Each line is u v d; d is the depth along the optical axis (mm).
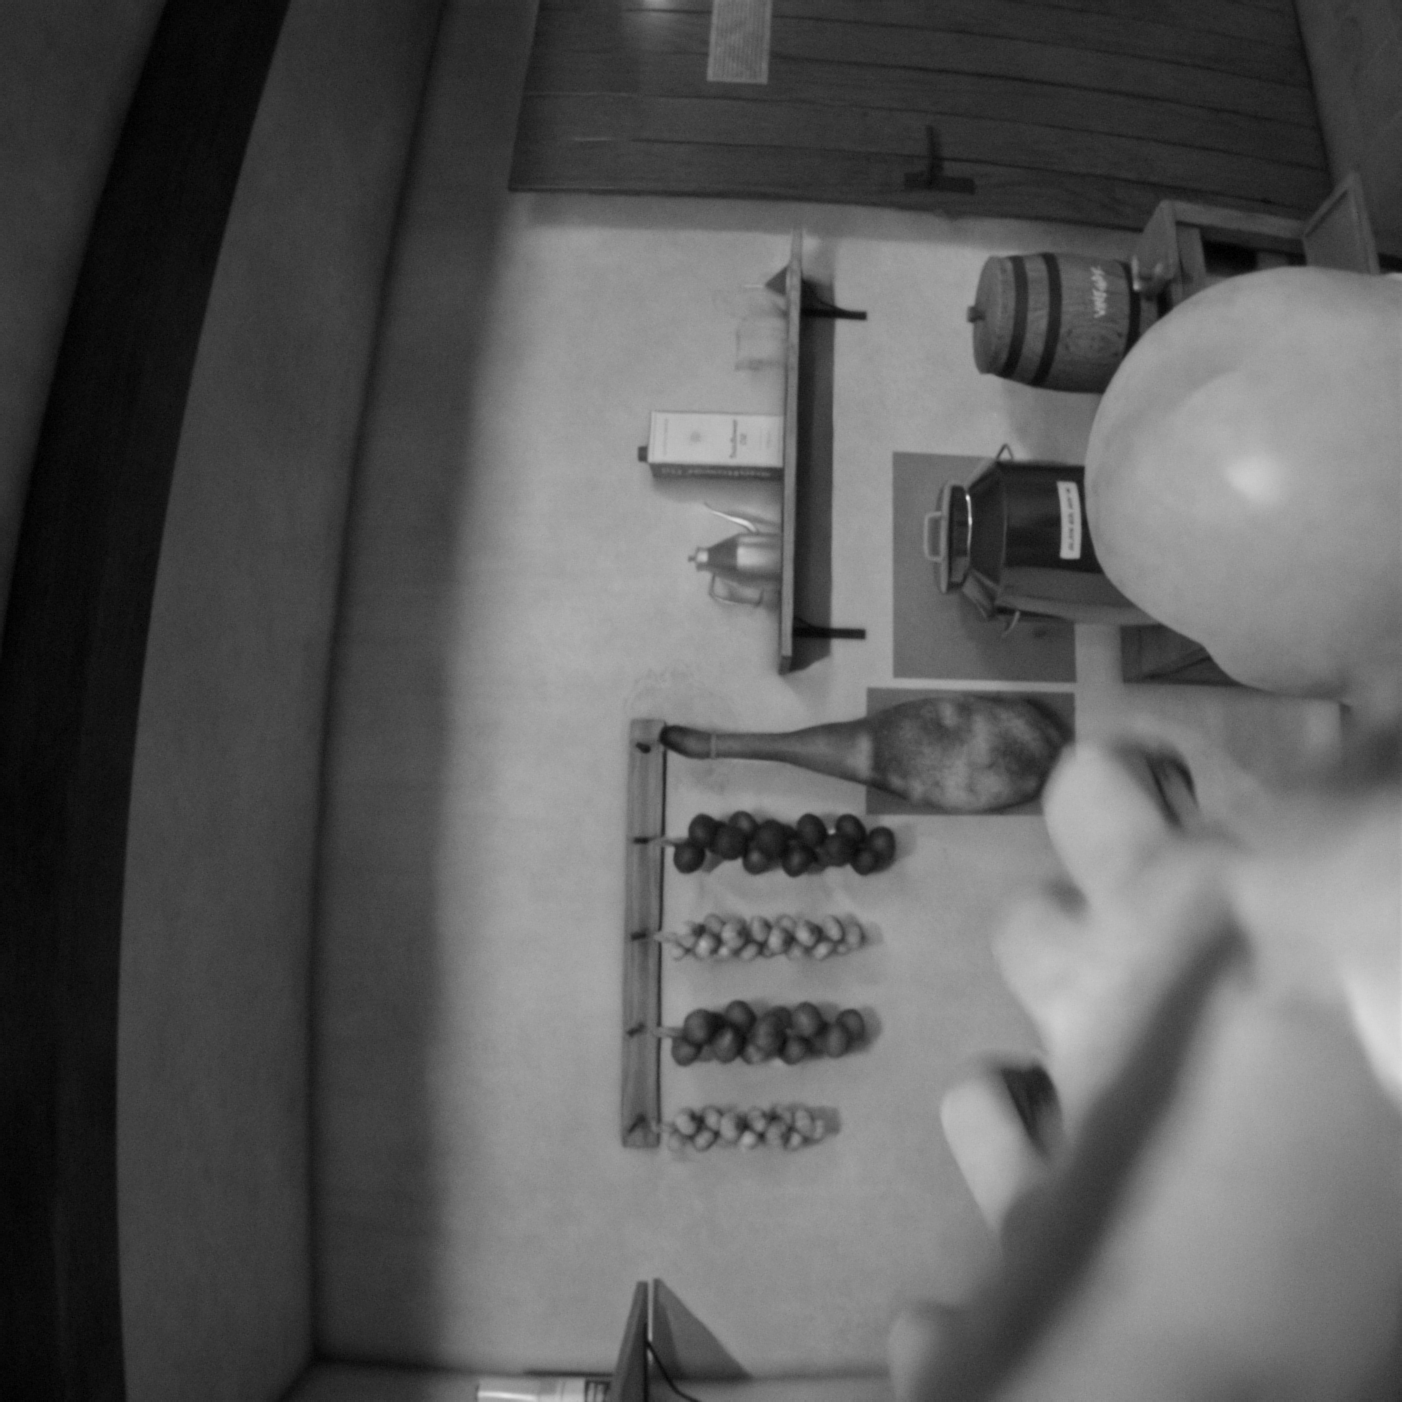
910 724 1865
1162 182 2132
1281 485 800
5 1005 877
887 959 1924
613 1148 1807
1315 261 1795
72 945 915
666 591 2005
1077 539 1693
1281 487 801
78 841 934
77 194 1000
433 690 1922
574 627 1973
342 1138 1752
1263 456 805
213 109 1091
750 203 2181
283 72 1467
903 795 1864
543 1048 1827
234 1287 1392
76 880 928
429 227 2094
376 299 2015
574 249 2118
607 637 1977
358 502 1970
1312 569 813
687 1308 1765
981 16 2160
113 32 1009
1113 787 83
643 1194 1797
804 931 1787
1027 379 1873
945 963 1934
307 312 1686
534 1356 1716
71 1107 890
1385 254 1866
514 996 1838
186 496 1330
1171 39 2211
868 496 2084
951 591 1799
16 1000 880
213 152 1108
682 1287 1772
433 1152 1768
